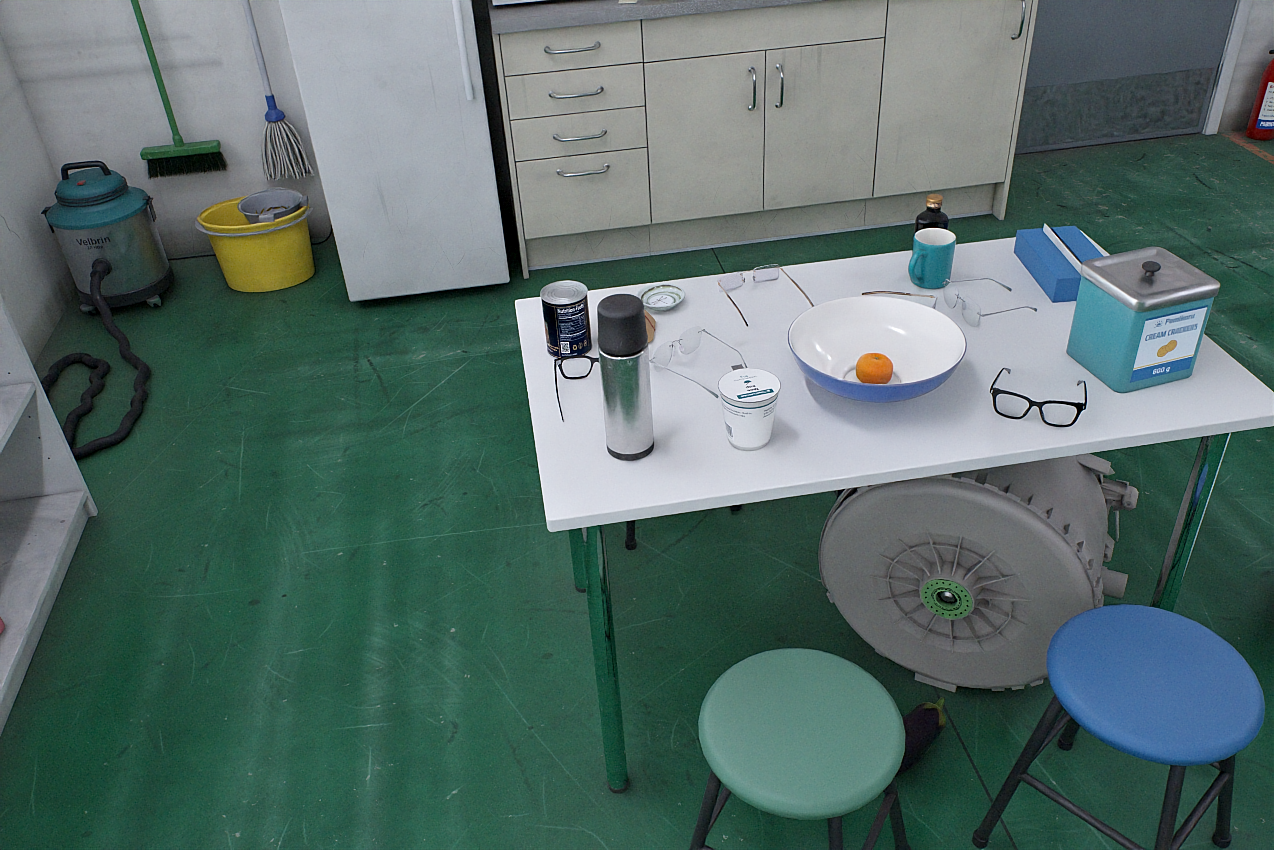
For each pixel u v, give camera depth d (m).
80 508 2.763
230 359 3.486
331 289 3.851
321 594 2.563
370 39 3.202
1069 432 1.699
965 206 4.035
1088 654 1.705
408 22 3.192
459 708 2.258
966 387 1.817
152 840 2.040
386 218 3.523
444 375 3.336
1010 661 2.099
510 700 2.268
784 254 3.884
